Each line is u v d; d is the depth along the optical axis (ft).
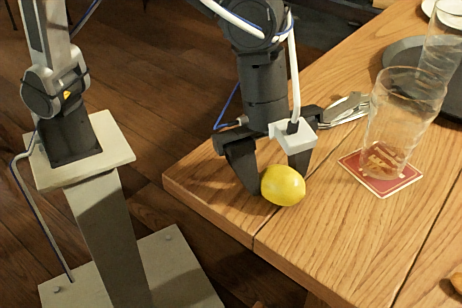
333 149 2.002
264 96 1.421
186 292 3.892
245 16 1.277
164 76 7.166
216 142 1.483
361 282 1.426
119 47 8.017
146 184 5.070
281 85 1.428
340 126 2.144
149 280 3.984
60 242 4.362
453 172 1.882
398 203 1.723
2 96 6.563
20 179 2.242
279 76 1.407
